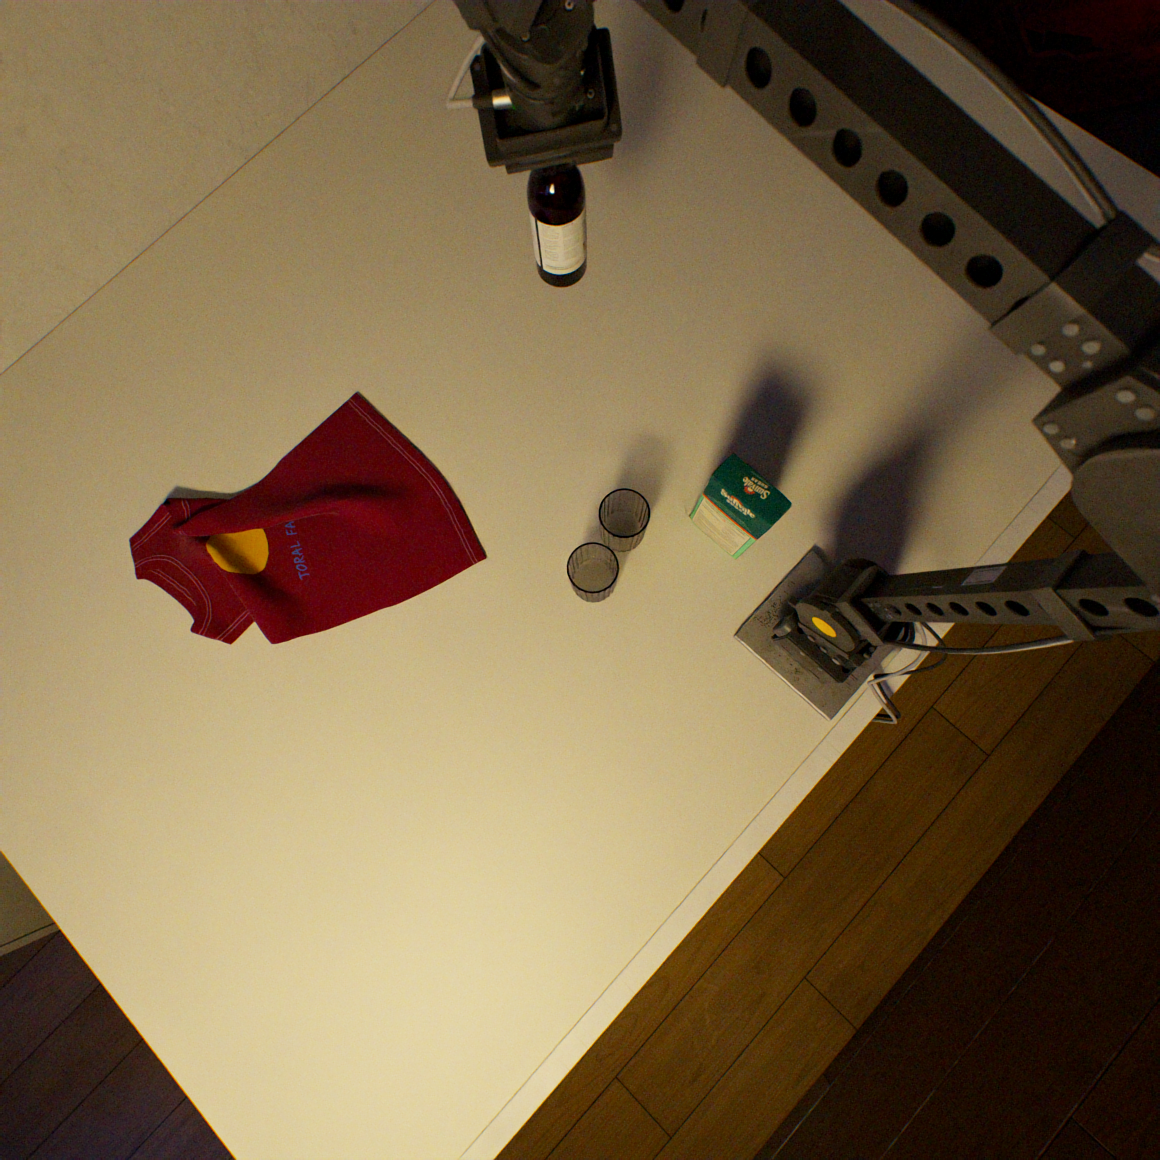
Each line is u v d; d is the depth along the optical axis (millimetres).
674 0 272
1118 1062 908
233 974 735
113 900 758
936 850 1431
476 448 851
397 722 783
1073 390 251
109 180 842
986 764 1462
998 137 906
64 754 796
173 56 799
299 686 798
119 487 865
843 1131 1197
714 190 912
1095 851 1216
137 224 907
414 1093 701
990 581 415
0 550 855
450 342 884
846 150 266
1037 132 232
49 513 863
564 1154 1349
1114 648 1500
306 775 776
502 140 417
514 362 873
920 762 1470
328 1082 707
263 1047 718
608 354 869
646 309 879
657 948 721
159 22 765
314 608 812
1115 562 333
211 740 790
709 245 895
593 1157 1345
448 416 862
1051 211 232
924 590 480
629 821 747
